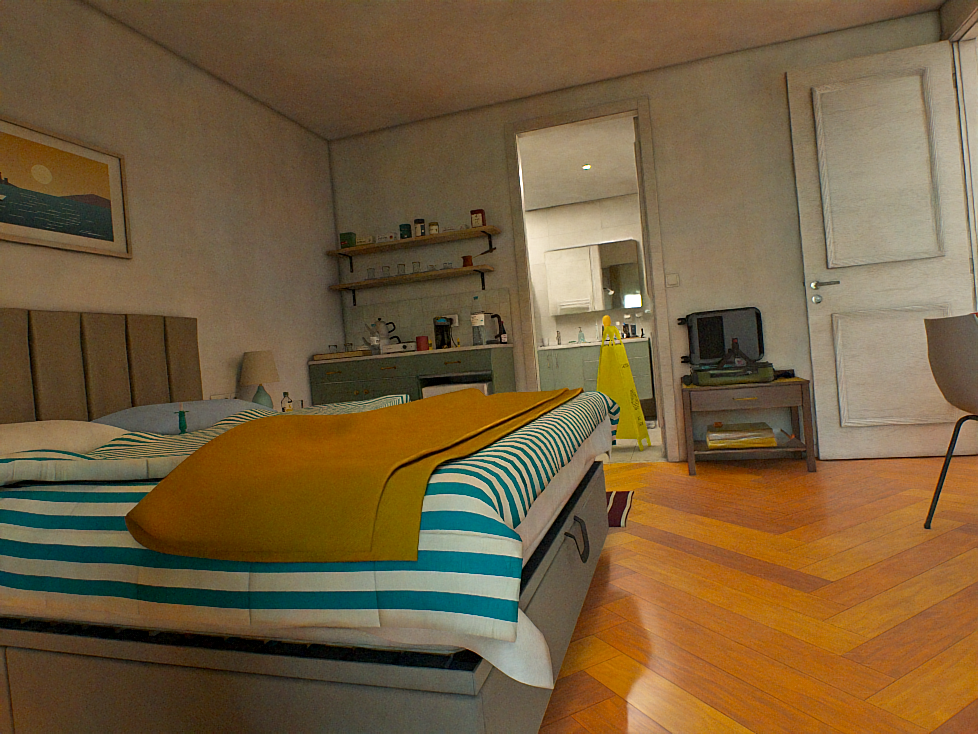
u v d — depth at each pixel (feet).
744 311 12.001
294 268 13.301
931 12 11.109
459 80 12.416
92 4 8.814
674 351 12.748
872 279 11.215
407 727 2.950
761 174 12.113
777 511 8.581
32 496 3.763
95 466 3.761
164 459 3.750
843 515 8.115
